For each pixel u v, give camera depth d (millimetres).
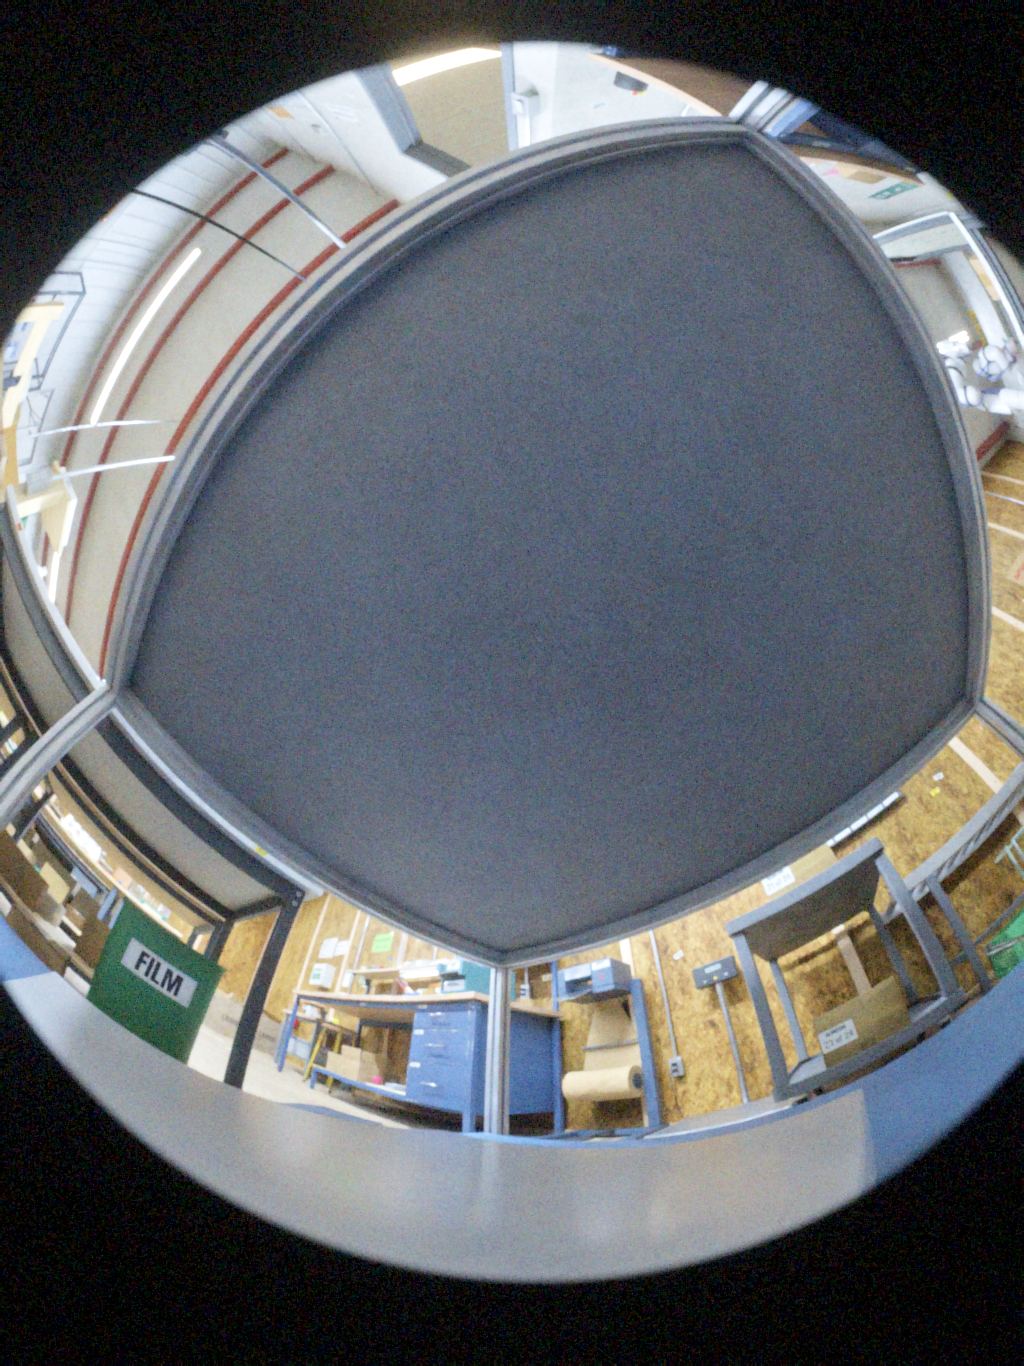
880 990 486
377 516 371
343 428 322
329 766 539
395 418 322
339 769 541
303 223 1154
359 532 378
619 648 450
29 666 393
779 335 266
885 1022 389
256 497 347
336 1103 935
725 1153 53
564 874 678
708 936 1670
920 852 1130
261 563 386
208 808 583
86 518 2076
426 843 627
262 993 427
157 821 627
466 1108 840
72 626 2712
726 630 441
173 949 370
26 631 344
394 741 513
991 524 1664
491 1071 577
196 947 3378
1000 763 971
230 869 690
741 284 238
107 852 801
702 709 496
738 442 335
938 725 545
